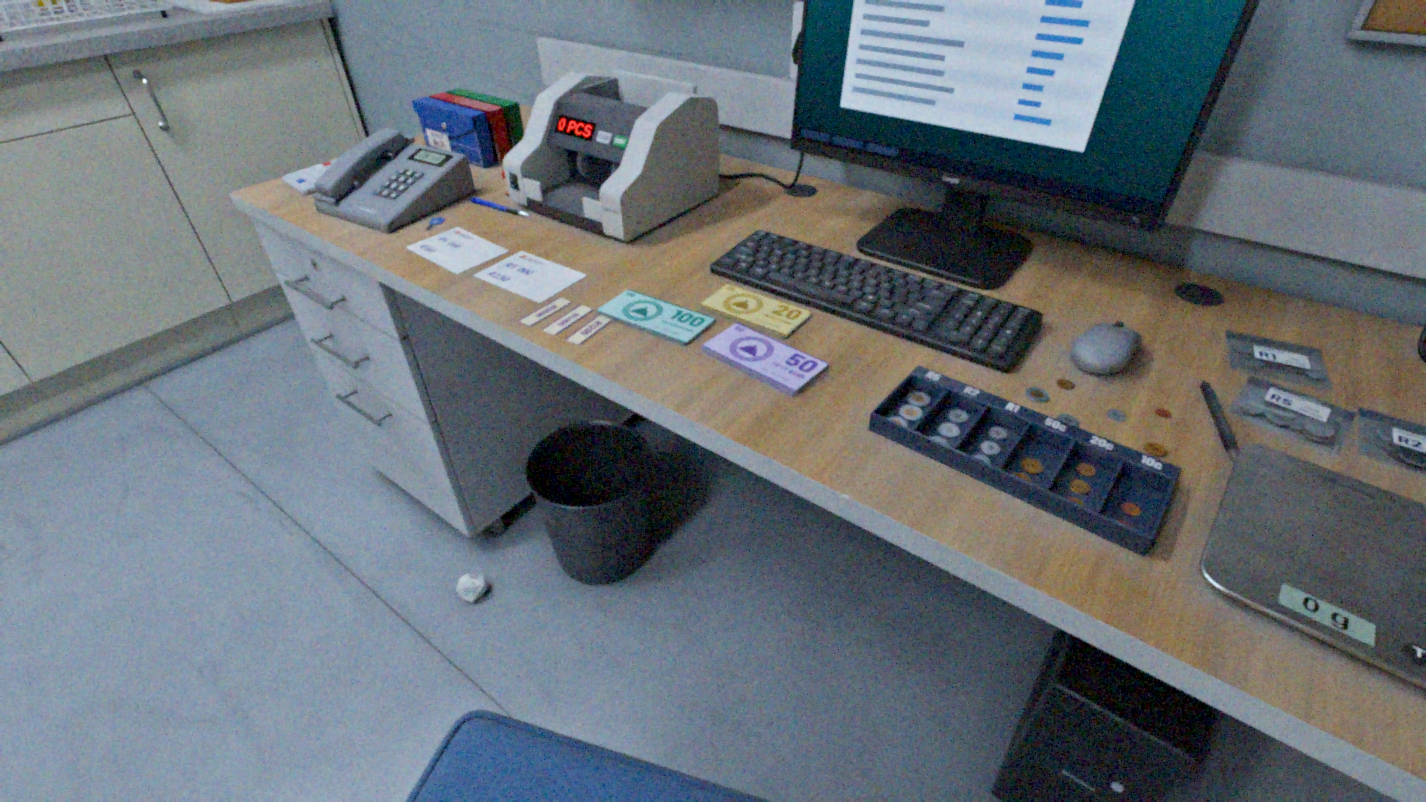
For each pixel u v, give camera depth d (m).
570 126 1.132
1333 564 0.567
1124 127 0.817
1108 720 0.878
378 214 1.131
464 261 1.043
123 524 1.611
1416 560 0.569
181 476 1.735
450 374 1.277
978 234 1.073
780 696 1.266
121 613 1.421
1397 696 0.497
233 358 2.142
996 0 0.838
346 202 1.168
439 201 1.190
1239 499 0.624
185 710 1.257
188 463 1.772
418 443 1.374
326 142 2.160
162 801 1.136
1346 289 0.919
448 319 1.228
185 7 1.894
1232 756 0.934
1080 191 0.876
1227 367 0.812
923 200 1.217
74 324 1.824
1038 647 1.338
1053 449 0.699
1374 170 0.844
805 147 1.084
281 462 1.771
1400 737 0.474
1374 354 0.830
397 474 1.574
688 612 1.408
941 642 1.348
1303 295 0.951
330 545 1.555
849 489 0.664
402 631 1.380
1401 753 0.466
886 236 1.071
